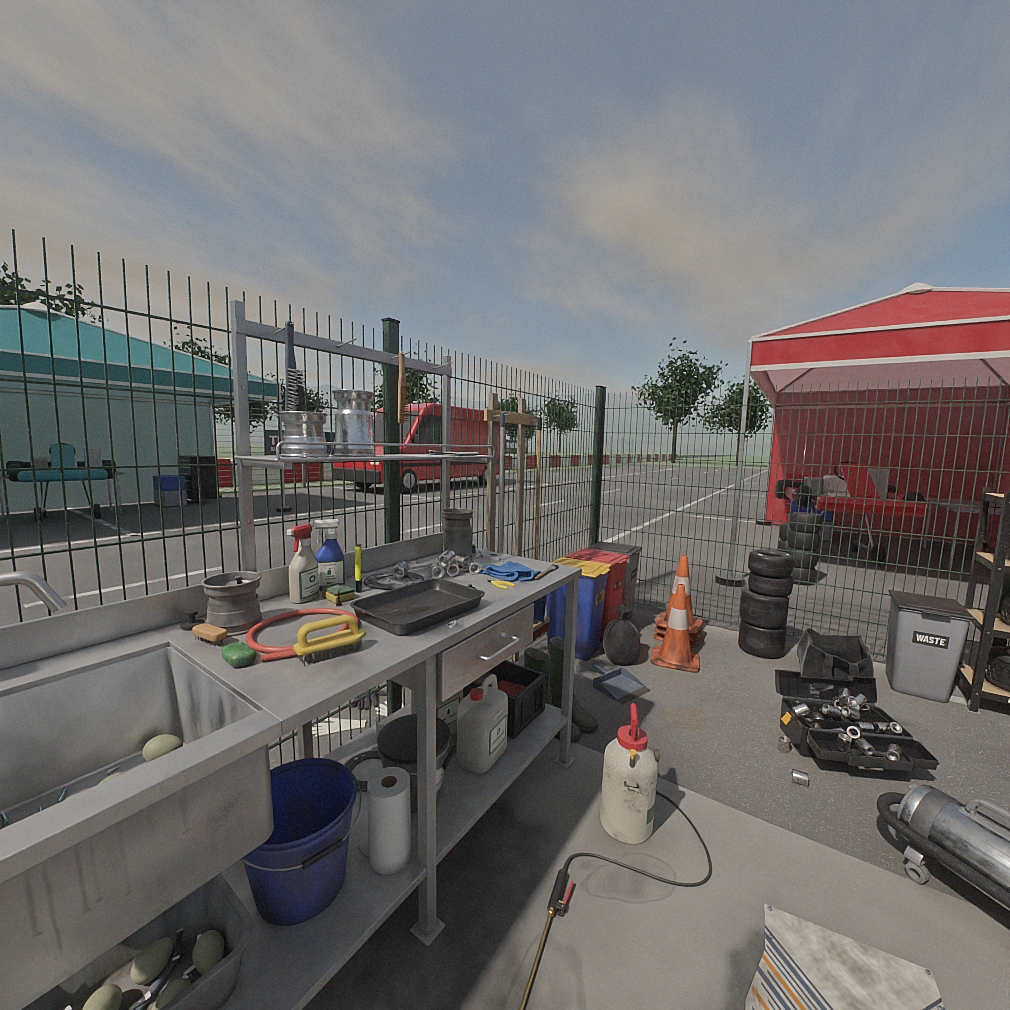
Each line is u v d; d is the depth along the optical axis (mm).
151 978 857
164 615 1129
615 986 1074
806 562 4406
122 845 622
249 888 1081
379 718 1953
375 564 1694
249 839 781
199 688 962
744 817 1599
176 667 1033
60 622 960
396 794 1114
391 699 1986
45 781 877
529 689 1740
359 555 1418
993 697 2214
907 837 1341
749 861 1422
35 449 7648
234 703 863
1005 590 2407
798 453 7762
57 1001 807
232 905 919
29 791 857
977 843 1224
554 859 1425
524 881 1348
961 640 2274
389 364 1804
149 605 1099
